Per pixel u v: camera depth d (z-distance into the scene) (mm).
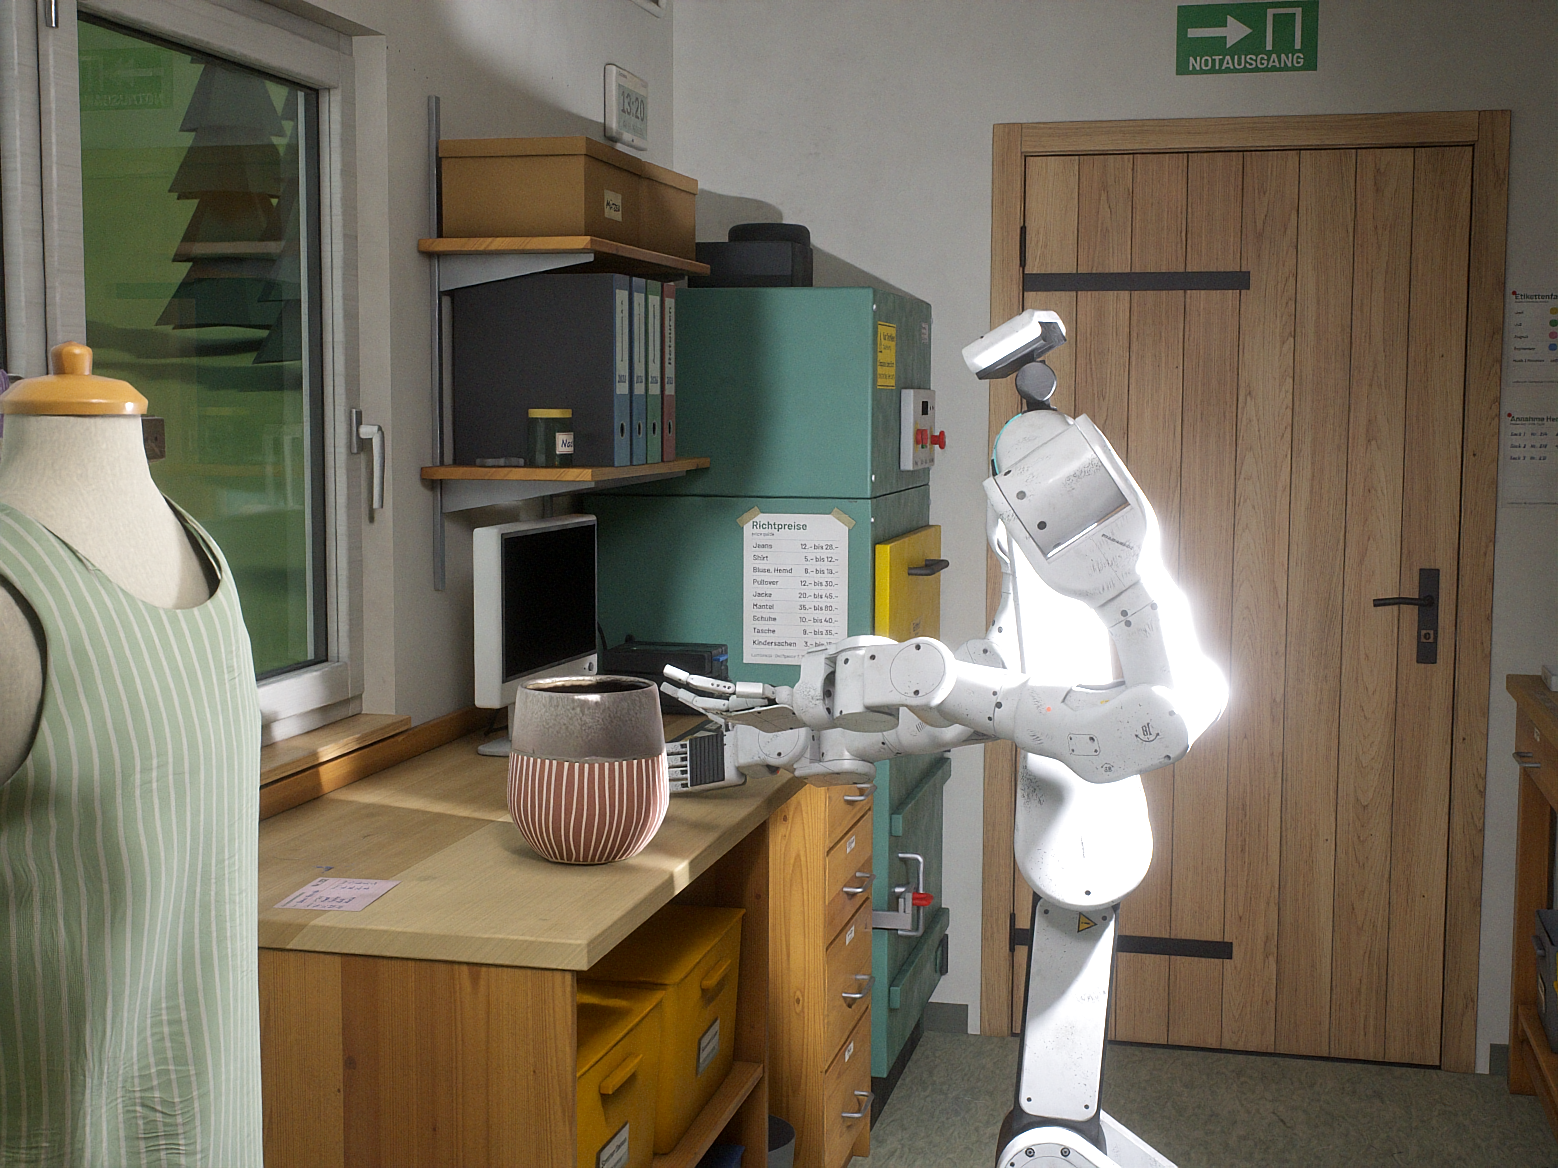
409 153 3270
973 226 4571
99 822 1450
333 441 3150
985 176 4555
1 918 1430
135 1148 1506
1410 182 4345
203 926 1546
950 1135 4086
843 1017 3677
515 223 3263
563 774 2475
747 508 3980
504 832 2721
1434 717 4434
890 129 4595
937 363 4618
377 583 3259
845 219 4638
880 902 3993
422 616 3369
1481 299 4320
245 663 1603
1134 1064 4527
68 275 2404
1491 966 4451
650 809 2518
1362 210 4374
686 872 2556
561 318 3351
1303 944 4545
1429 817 4455
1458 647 4407
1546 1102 3951
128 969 1471
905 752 2765
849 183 4628
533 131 3818
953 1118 4183
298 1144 2286
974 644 2629
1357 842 4497
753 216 4688
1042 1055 2400
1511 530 4359
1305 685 4492
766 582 3983
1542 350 4309
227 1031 1569
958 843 4708
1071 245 4526
